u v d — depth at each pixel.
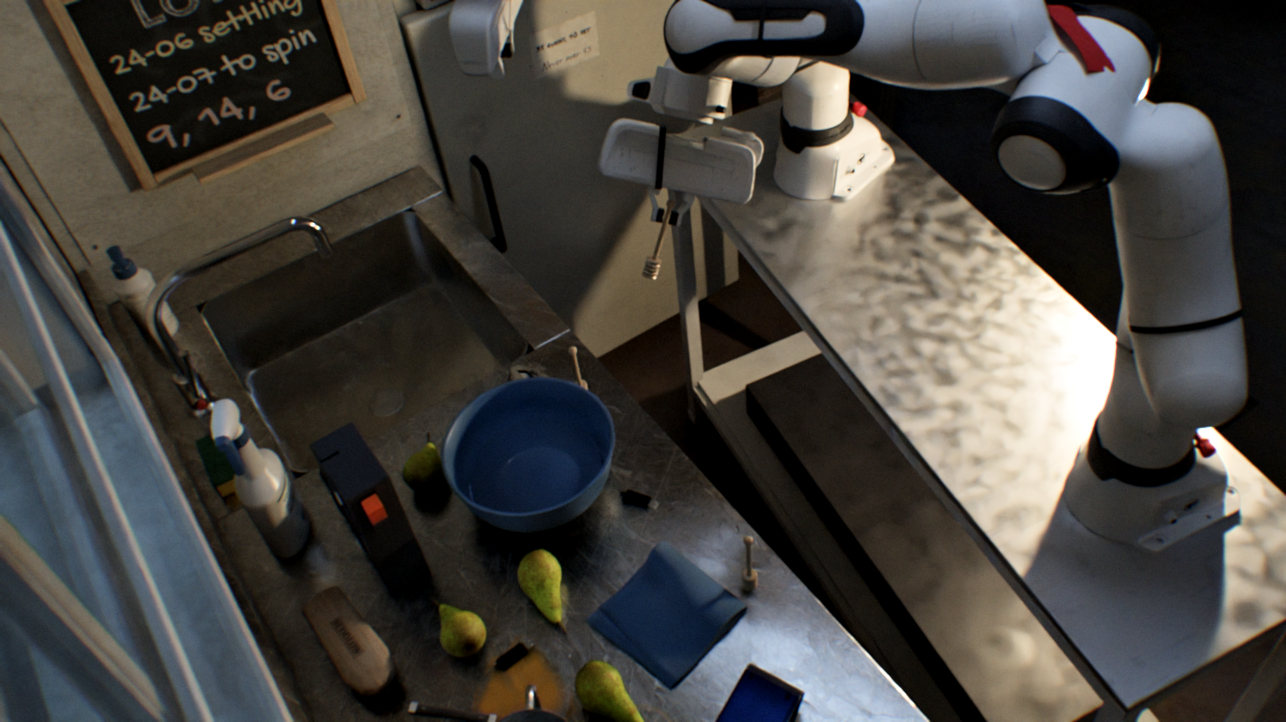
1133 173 1.081
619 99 2.366
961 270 1.828
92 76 1.694
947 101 3.646
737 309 3.061
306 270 2.023
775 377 2.463
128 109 1.762
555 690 1.400
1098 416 1.432
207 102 1.832
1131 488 1.405
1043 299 1.771
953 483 1.544
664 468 1.625
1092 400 1.626
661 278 2.792
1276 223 3.148
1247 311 2.928
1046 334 1.720
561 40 2.188
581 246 2.557
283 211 2.049
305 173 2.030
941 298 1.788
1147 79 1.111
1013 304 1.768
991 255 1.848
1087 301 2.992
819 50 1.163
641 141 1.413
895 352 1.716
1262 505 1.486
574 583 1.504
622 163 1.414
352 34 1.924
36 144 1.720
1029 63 1.088
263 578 1.543
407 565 1.489
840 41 1.148
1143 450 1.352
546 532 1.563
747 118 2.153
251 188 1.980
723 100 1.399
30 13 1.610
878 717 1.349
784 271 1.855
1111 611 1.396
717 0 1.231
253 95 1.871
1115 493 1.424
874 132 1.989
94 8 1.648
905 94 3.688
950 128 3.547
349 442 1.400
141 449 1.226
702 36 1.238
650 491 1.599
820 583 2.256
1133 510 1.422
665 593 1.464
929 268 1.837
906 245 1.878
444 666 1.434
